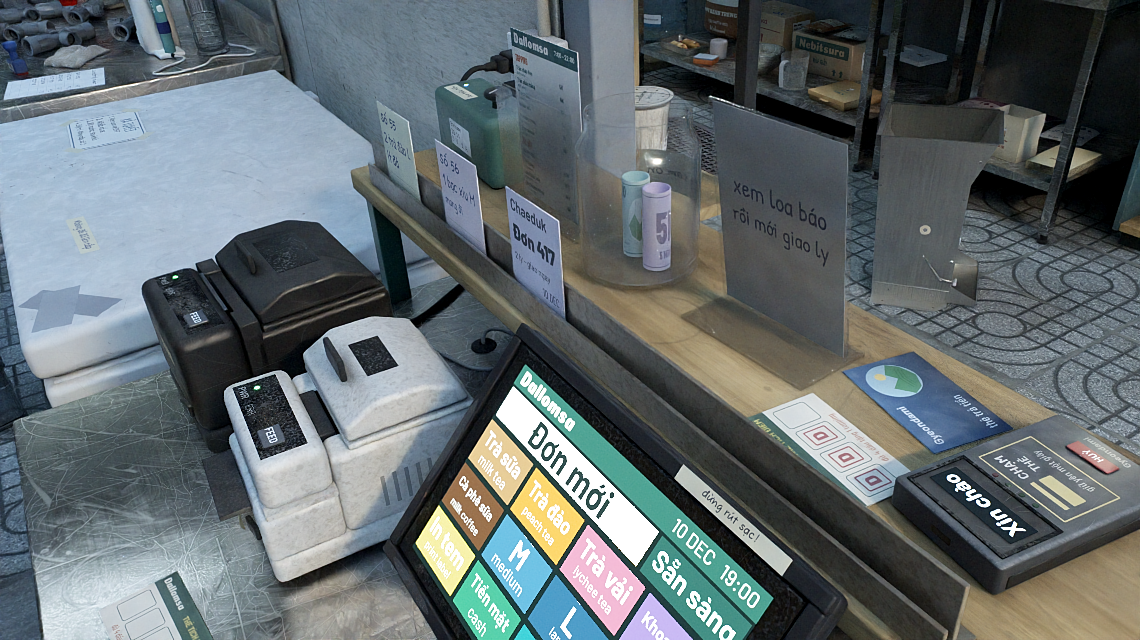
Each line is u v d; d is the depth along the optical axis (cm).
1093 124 319.4
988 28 333.4
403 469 63.7
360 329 68.2
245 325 72.4
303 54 203.2
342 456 60.8
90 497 73.1
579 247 72.3
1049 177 282.1
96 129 171.5
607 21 98.6
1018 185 324.6
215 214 134.7
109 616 62.3
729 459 46.4
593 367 56.9
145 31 214.3
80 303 113.2
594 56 99.7
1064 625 39.2
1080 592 40.6
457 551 52.7
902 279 260.6
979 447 46.2
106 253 125.4
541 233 58.1
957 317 253.4
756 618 38.5
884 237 256.2
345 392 62.5
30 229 133.8
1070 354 235.4
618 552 44.7
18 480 217.2
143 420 81.6
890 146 242.3
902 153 242.0
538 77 72.5
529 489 50.3
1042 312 253.0
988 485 43.8
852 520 40.4
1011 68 338.8
